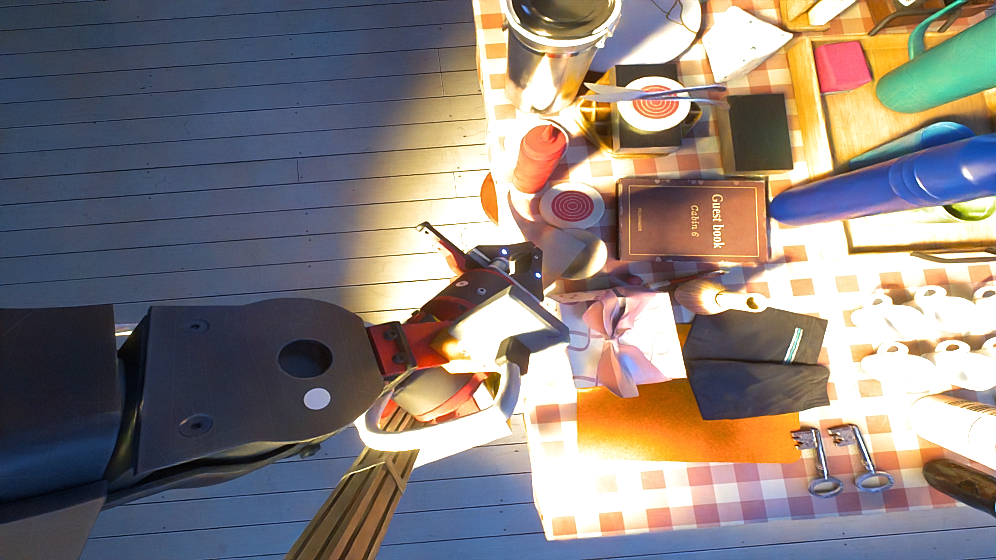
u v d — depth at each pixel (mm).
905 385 476
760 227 506
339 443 1217
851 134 535
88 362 83
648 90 470
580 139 540
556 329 129
